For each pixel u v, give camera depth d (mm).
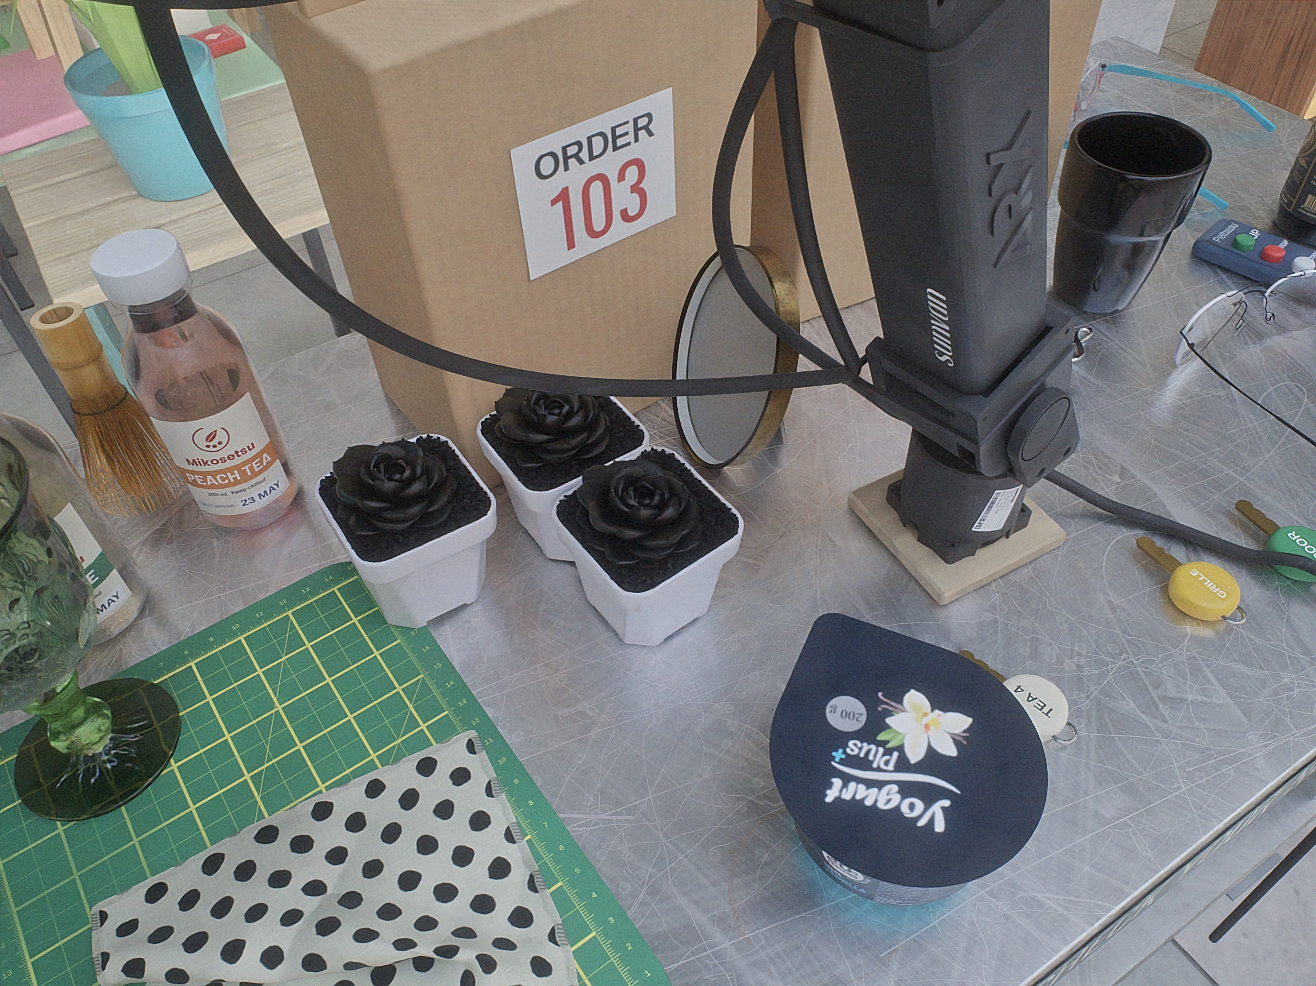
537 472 515
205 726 489
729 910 424
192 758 478
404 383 591
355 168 473
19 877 443
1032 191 347
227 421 519
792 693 422
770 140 617
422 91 419
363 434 623
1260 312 669
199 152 249
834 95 324
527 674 505
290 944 404
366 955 398
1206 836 438
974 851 375
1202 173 596
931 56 274
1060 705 469
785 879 432
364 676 505
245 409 524
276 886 429
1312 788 1043
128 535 575
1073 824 444
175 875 439
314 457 611
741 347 555
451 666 507
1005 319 390
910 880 369
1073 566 537
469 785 463
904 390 456
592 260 530
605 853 443
